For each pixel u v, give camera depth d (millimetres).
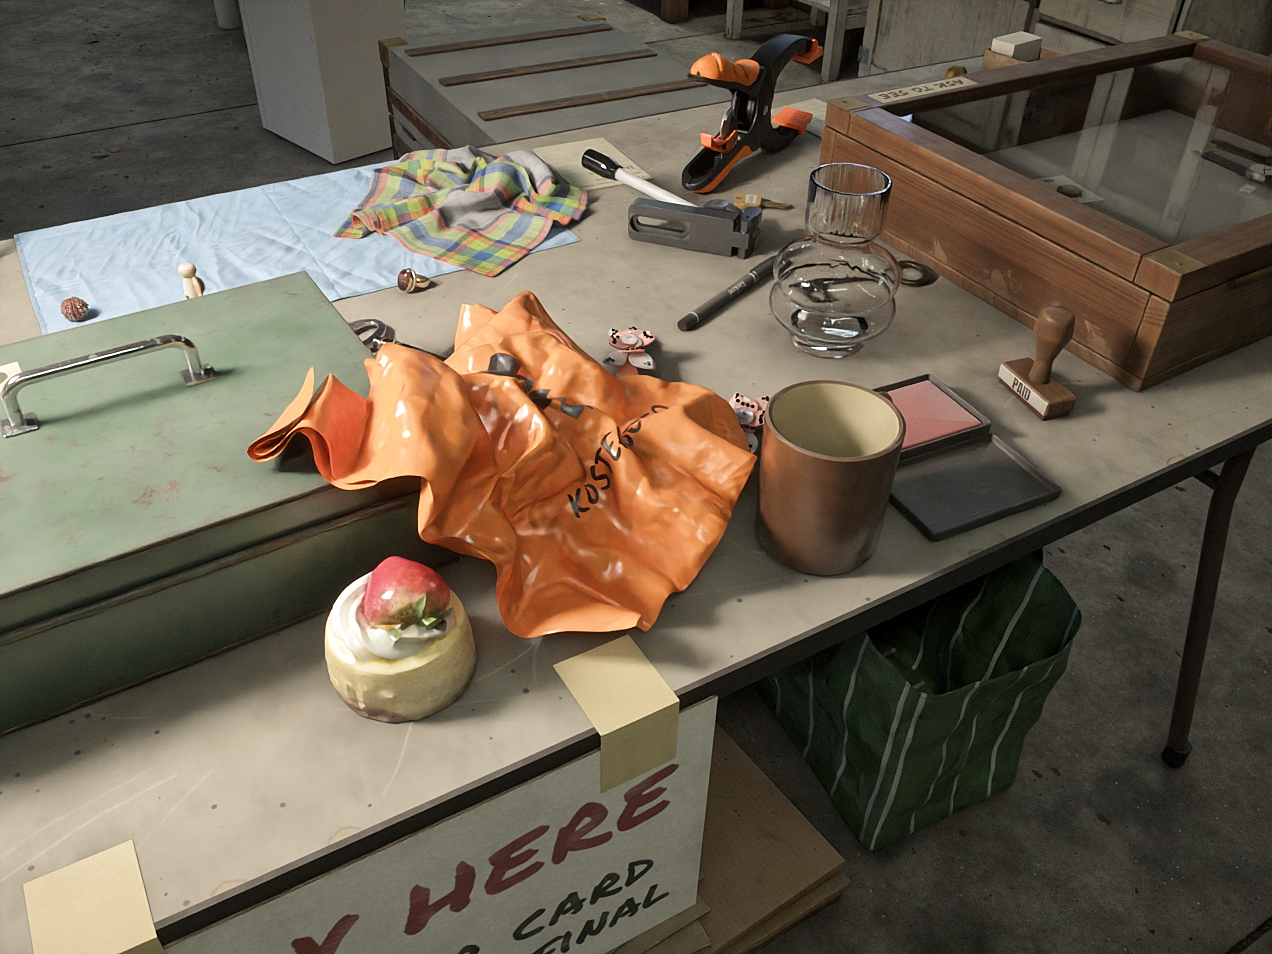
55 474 559
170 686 565
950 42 2944
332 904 510
